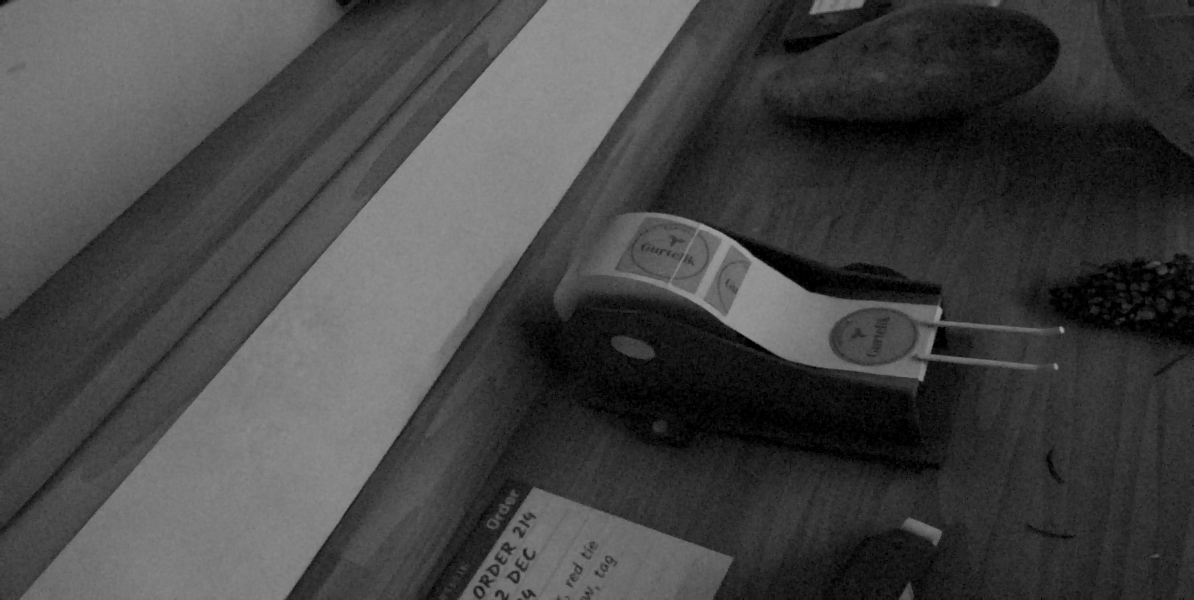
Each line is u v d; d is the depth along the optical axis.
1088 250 0.422
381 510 0.399
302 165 0.219
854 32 0.525
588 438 0.463
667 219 0.375
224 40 0.302
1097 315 0.384
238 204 0.241
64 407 0.174
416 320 0.434
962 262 0.449
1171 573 0.304
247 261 0.208
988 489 0.353
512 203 0.493
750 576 0.367
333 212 0.229
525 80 0.490
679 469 0.424
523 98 0.490
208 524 0.342
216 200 0.250
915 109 0.512
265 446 0.362
